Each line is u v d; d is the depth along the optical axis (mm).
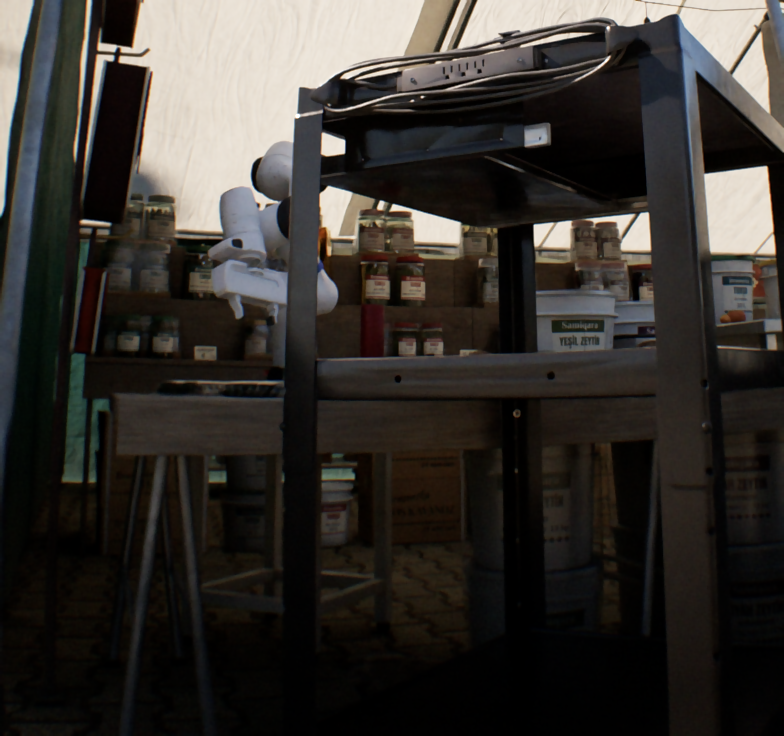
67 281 1932
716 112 1498
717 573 942
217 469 5256
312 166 1325
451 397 1133
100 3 2136
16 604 2443
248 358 3801
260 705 1740
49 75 1899
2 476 1524
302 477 1195
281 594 2786
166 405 1566
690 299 1030
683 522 966
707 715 894
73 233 1966
